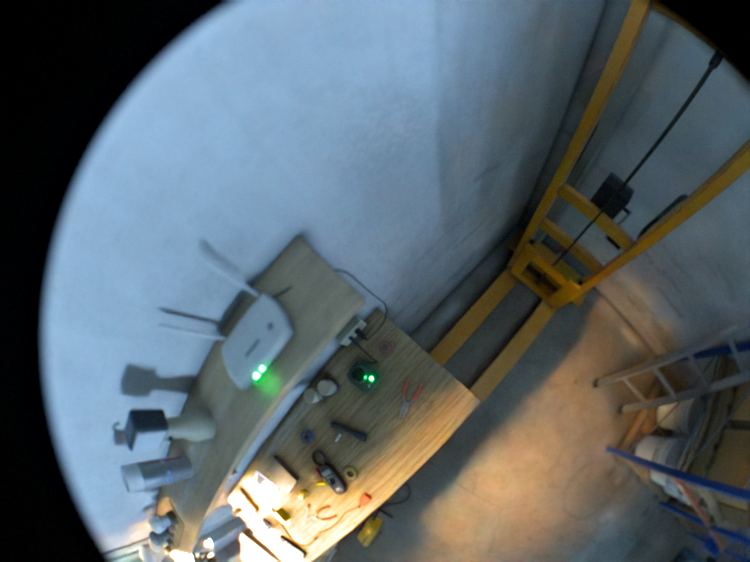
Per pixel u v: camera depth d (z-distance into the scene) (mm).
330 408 870
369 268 702
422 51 211
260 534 736
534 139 817
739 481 361
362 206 479
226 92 88
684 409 1128
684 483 738
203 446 310
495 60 301
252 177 225
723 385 689
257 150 198
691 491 728
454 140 509
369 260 671
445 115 406
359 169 385
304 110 200
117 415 133
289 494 794
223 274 250
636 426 1499
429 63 245
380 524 1324
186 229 181
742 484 329
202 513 274
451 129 463
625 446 1462
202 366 343
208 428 298
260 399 331
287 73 127
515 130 655
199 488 289
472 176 738
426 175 560
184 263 208
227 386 335
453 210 842
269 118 171
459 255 1314
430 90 314
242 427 321
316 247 459
